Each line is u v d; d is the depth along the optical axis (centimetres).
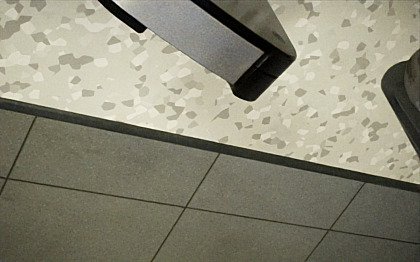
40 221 143.5
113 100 18.4
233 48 12.3
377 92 20.6
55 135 132.2
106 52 17.5
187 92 18.8
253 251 165.8
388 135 21.7
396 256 181.5
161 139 19.5
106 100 18.3
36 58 17.1
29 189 138.0
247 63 12.6
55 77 17.5
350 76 20.0
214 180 149.3
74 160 136.8
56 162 135.9
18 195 138.2
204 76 18.7
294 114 20.2
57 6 16.4
